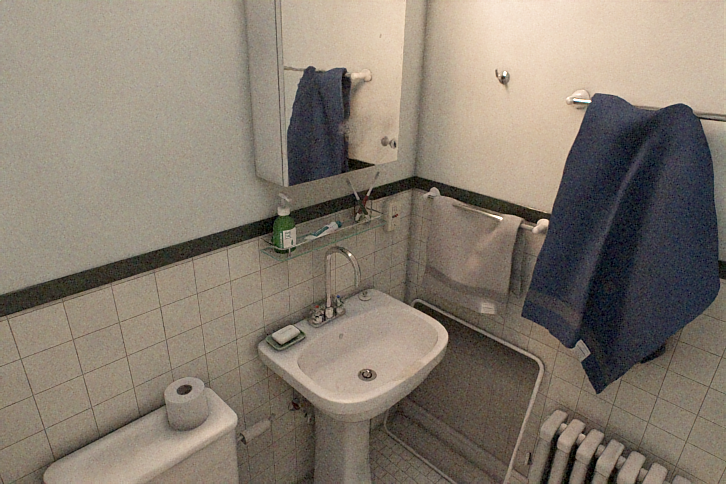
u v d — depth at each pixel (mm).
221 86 1212
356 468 1823
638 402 1523
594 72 1349
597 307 1475
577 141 1331
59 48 943
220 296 1414
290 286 1611
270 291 1552
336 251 1557
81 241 1085
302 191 1518
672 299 1212
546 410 1786
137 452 1213
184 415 1259
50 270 1056
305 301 1688
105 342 1200
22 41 898
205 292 1371
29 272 1028
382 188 1792
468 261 1756
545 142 1505
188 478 1274
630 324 1333
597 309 1476
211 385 1495
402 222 1965
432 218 1813
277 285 1567
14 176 955
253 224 1411
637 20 1241
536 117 1504
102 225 1107
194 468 1278
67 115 988
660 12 1202
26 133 947
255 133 1313
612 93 1331
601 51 1321
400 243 2001
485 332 1875
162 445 1235
